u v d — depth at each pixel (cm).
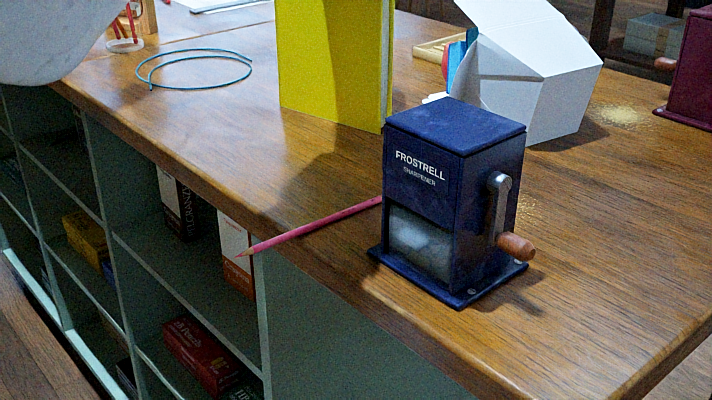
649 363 49.8
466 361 50.5
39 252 201.6
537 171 75.8
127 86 98.2
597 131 85.2
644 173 75.5
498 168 52.9
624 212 68.2
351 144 81.7
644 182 73.7
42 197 155.3
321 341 88.4
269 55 110.7
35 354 180.9
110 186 113.6
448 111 55.6
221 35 120.2
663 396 168.8
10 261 198.6
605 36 331.6
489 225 55.1
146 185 118.0
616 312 54.7
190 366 121.2
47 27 25.7
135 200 117.7
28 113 146.4
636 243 63.4
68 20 26.8
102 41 116.9
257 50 112.9
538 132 80.9
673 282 58.2
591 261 60.8
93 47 114.0
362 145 81.5
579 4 503.5
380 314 57.1
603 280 58.4
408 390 107.4
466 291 56.0
